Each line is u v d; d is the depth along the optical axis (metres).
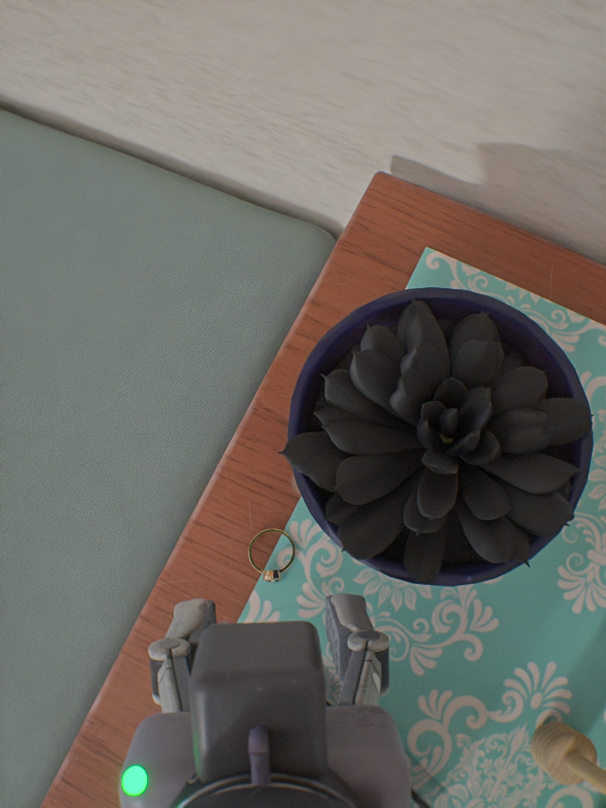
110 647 0.390
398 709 0.281
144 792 0.120
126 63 0.391
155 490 0.410
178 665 0.187
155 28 0.347
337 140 0.371
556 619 0.286
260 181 0.456
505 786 0.270
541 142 0.297
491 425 0.223
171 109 0.419
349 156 0.381
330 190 0.425
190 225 0.453
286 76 0.339
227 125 0.408
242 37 0.324
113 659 0.391
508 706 0.279
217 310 0.435
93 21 0.364
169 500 0.408
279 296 0.435
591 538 0.294
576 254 0.330
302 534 0.301
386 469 0.221
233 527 0.306
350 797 0.118
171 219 0.456
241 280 0.438
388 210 0.340
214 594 0.300
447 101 0.302
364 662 0.186
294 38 0.309
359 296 0.330
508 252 0.331
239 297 0.435
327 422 0.221
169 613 0.299
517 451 0.218
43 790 0.373
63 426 0.435
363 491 0.216
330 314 0.328
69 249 0.464
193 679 0.116
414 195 0.342
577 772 0.233
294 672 0.116
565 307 0.323
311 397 0.241
